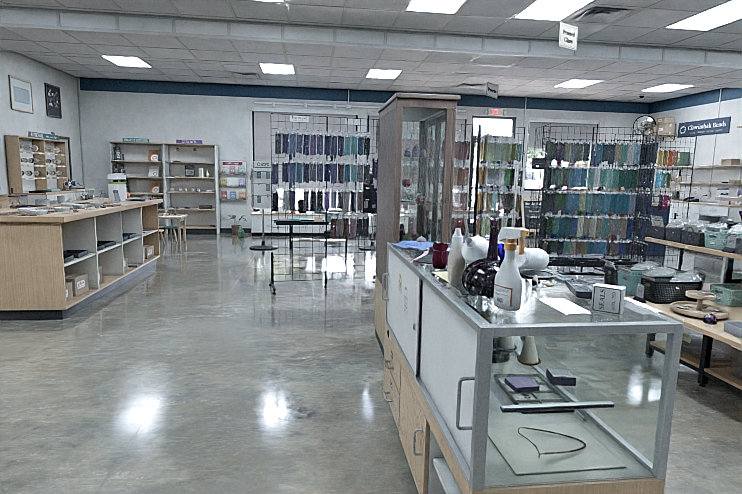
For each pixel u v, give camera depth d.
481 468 1.276
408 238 3.430
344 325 4.300
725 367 3.176
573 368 3.444
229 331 4.071
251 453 2.319
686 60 6.607
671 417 1.328
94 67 8.716
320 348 3.725
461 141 5.891
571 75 7.461
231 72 8.930
